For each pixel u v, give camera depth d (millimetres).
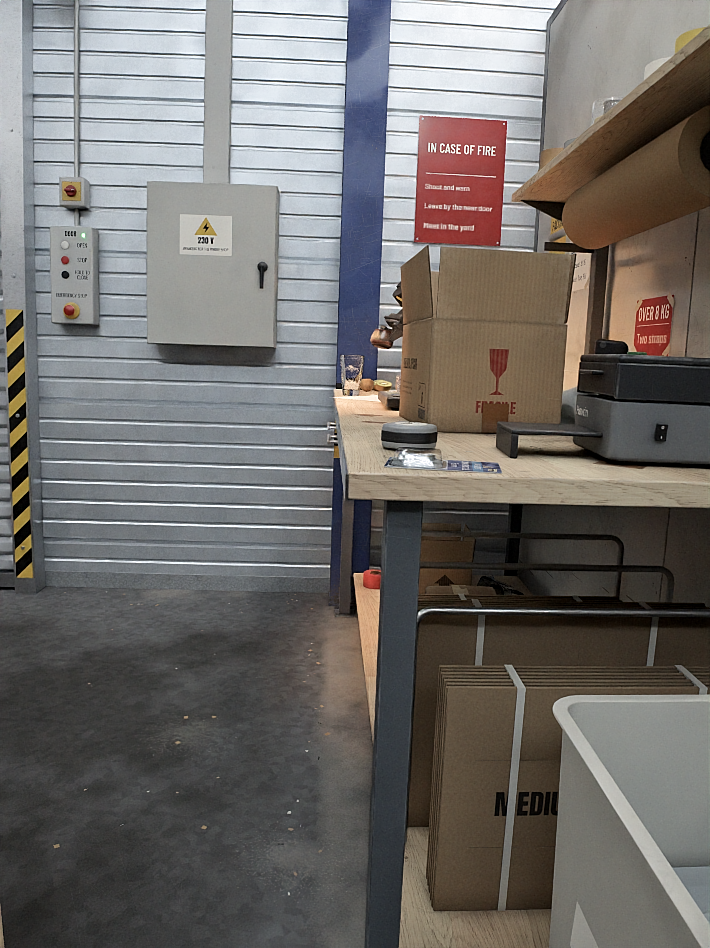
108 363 2918
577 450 1093
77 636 2537
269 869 1417
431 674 1247
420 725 1262
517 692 1034
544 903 1097
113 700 2084
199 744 1870
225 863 1428
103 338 2906
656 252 1809
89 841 1472
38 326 2881
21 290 2754
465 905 1090
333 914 1304
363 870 1425
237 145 2807
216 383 2957
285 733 1944
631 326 1955
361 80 2639
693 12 1620
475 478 817
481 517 3099
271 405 2992
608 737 795
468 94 2820
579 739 706
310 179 2840
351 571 2829
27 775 1692
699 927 464
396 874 927
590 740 795
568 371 2303
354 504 2899
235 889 1357
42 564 3015
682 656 1265
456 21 2768
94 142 2781
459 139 2836
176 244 2717
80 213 2818
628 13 1993
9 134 2659
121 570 3061
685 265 1657
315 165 2832
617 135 1427
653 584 1781
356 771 1776
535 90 2824
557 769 1059
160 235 2708
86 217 2822
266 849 1476
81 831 1502
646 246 1868
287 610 2888
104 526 3026
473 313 1252
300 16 2742
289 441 3006
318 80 2780
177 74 2751
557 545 2532
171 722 1976
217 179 2776
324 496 3051
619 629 1251
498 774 1056
